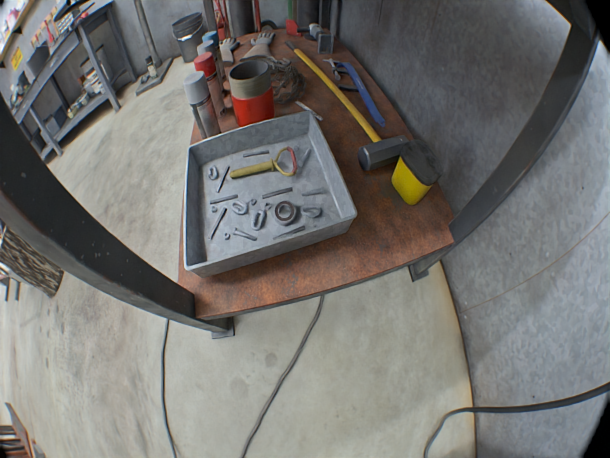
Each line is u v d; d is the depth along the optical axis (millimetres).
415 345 559
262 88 461
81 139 1192
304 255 439
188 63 1442
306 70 769
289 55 843
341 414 489
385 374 531
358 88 669
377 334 586
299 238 400
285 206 472
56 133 1053
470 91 383
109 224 767
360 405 496
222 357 564
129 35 1130
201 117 488
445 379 493
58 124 1016
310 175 521
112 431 378
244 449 433
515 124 260
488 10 198
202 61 463
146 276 244
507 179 245
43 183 75
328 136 587
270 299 402
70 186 925
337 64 762
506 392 279
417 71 585
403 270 669
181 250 446
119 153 989
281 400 513
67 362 447
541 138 141
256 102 476
